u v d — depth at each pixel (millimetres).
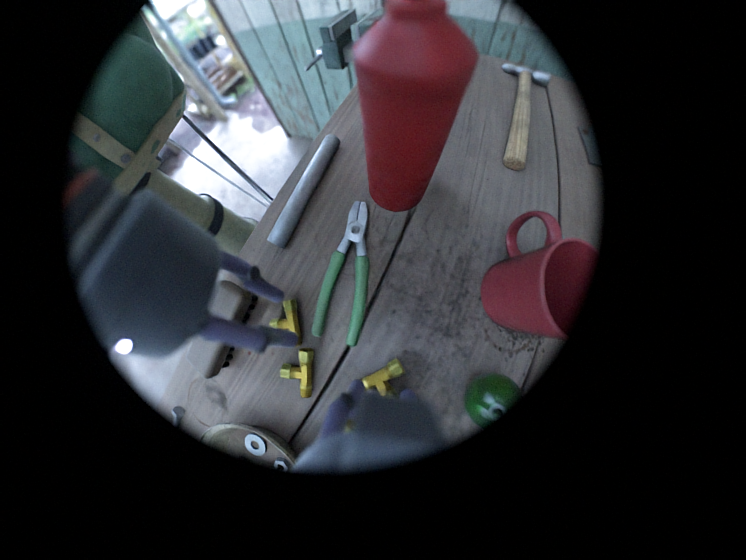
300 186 267
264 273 250
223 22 780
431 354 168
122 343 50
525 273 118
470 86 318
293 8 610
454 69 80
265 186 1443
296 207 256
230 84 2278
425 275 206
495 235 203
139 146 150
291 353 199
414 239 226
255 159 1605
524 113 238
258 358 202
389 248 229
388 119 119
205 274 84
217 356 176
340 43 340
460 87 91
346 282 223
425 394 151
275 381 187
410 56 82
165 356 67
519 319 118
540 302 94
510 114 270
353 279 223
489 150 252
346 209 265
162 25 1086
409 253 221
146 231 63
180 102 187
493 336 159
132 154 144
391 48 86
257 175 1515
